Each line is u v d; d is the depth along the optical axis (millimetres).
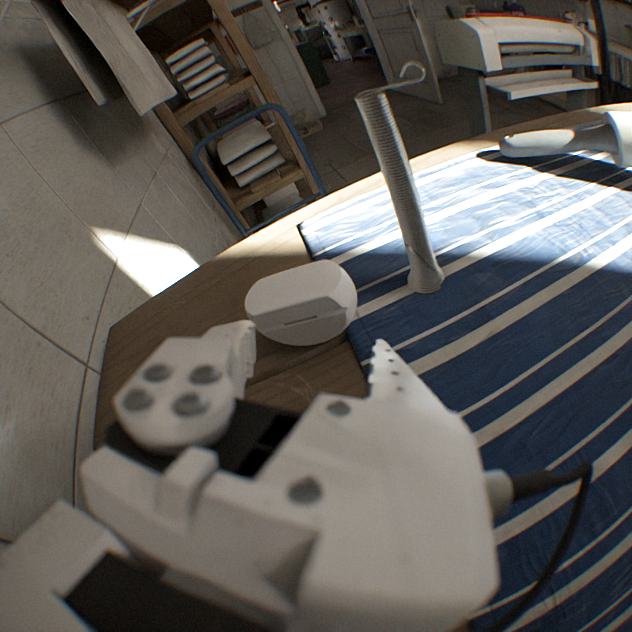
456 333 152
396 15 1719
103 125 455
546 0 931
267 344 200
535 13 1220
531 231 164
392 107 2568
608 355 105
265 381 184
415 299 173
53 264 264
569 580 59
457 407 131
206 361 62
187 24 924
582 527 71
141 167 585
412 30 1736
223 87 814
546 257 150
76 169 345
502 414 120
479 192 202
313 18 6011
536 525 84
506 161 210
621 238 128
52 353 228
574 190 165
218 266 276
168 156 793
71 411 224
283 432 60
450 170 228
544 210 168
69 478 184
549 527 80
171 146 856
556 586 61
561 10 877
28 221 233
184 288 280
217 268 275
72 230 312
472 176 214
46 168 274
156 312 279
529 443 106
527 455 104
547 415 109
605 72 656
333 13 4151
